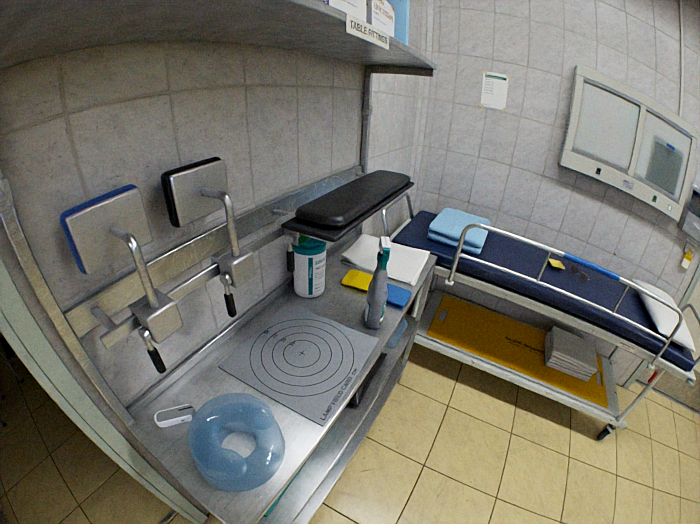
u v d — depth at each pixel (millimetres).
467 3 1014
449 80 1365
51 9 124
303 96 753
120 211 410
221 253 584
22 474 1140
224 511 484
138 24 263
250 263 592
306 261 912
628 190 983
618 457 1106
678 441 968
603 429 1199
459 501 1157
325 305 970
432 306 1911
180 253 612
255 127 664
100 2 158
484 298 1978
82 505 1095
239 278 580
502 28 1004
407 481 1269
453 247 1413
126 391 617
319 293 1003
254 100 624
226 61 514
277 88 663
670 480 793
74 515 1043
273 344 831
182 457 569
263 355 799
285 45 569
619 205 1107
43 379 425
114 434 602
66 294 438
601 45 686
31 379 1696
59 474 1200
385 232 1532
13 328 358
